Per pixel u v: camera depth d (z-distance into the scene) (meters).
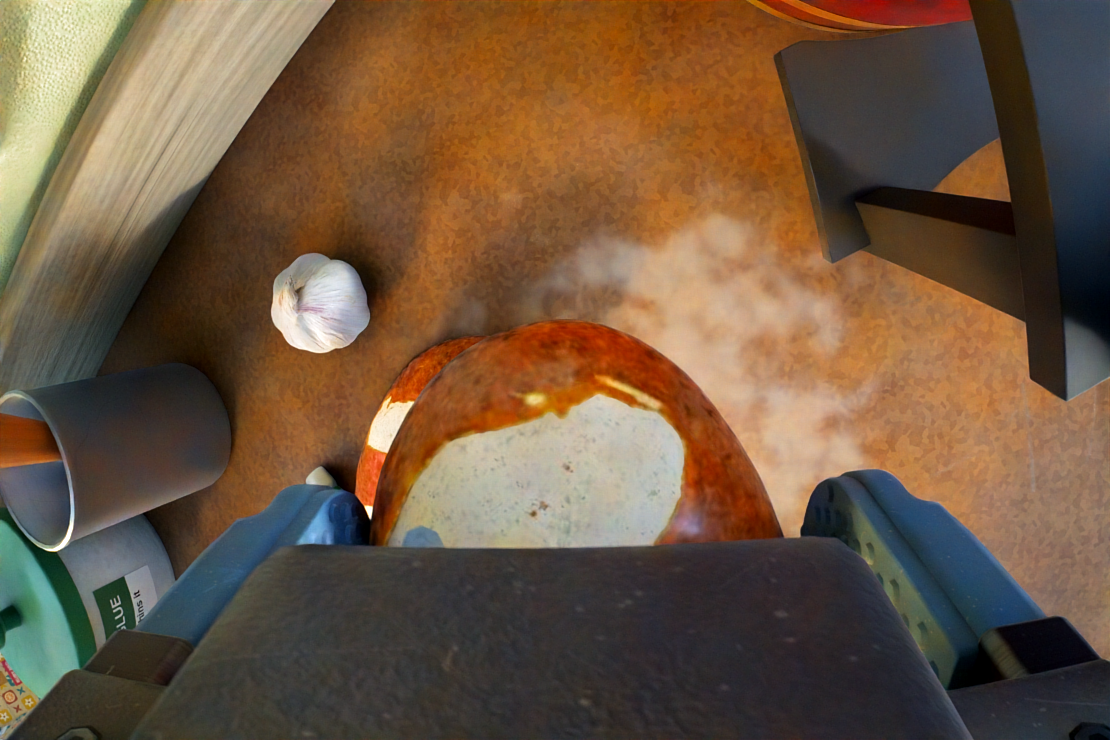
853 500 0.085
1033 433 0.241
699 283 0.279
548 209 0.295
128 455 0.298
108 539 0.373
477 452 0.090
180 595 0.070
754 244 0.269
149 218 0.338
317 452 0.354
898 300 0.254
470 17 0.293
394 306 0.326
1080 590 0.239
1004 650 0.051
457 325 0.316
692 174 0.273
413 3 0.301
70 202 0.280
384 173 0.318
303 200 0.335
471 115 0.300
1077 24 0.070
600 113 0.281
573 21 0.279
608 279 0.291
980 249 0.131
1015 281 0.120
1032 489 0.243
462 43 0.296
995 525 0.251
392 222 0.320
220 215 0.355
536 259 0.300
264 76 0.321
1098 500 0.233
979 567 0.065
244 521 0.088
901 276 0.252
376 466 0.288
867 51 0.199
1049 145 0.076
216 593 0.070
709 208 0.273
